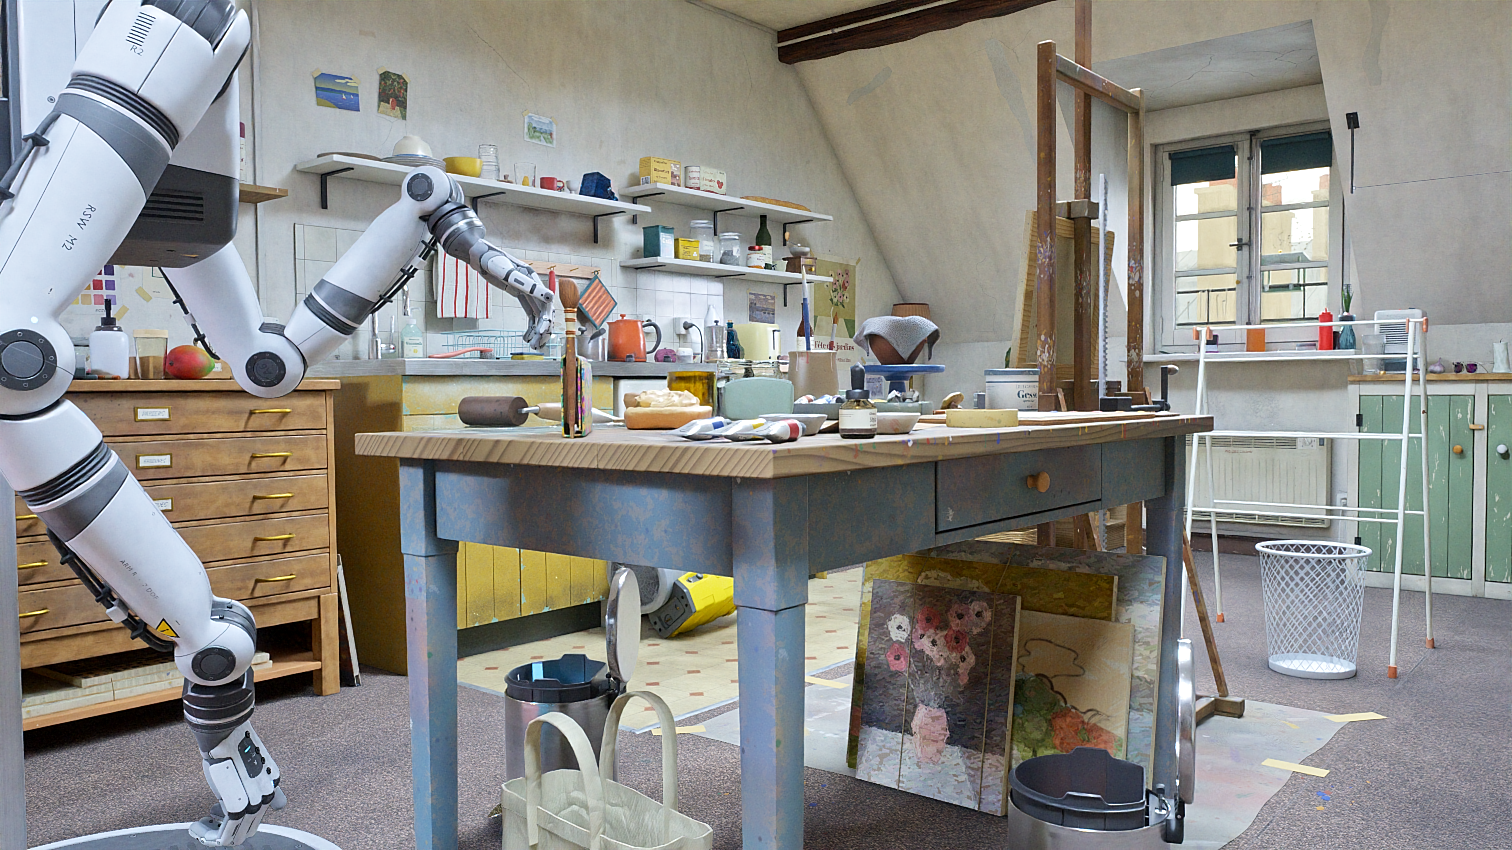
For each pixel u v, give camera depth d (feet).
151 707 9.379
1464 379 13.633
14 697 3.459
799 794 3.839
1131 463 6.224
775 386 6.069
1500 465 13.483
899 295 20.125
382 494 10.486
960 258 18.842
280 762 7.956
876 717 7.461
